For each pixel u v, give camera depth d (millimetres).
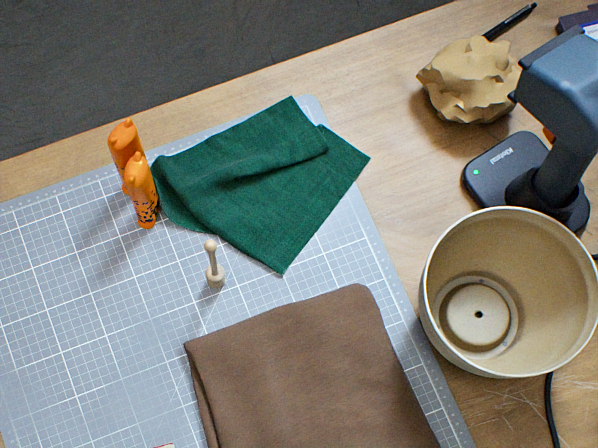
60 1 1756
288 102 752
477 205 731
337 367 680
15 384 691
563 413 685
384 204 732
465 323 688
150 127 751
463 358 589
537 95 578
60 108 1694
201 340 680
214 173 716
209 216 714
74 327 703
